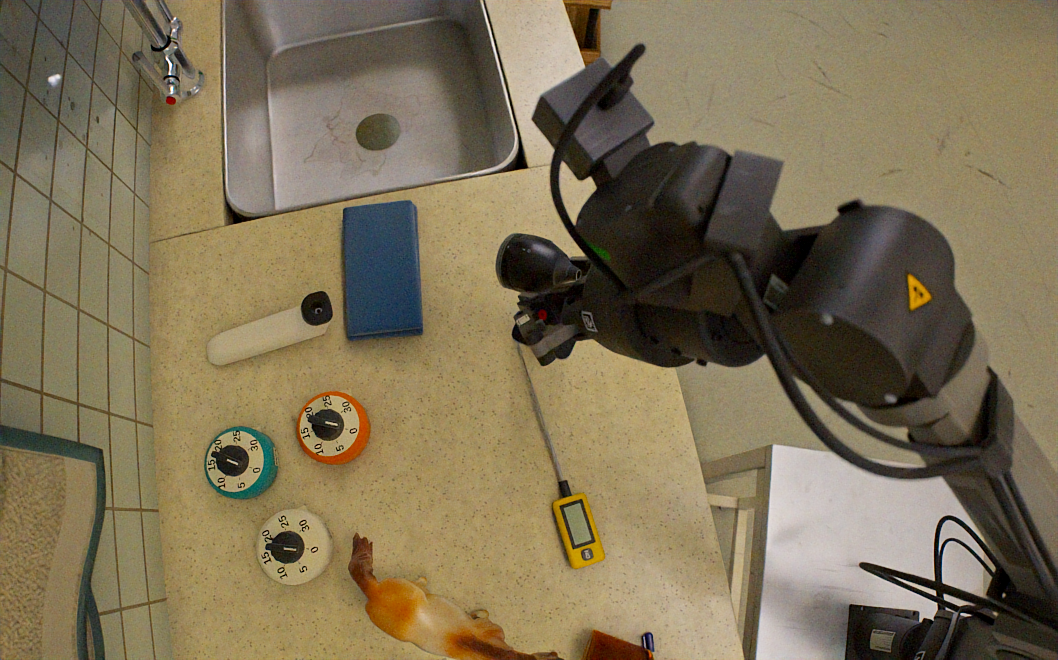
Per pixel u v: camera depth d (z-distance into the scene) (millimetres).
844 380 206
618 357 656
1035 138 1771
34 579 279
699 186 209
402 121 962
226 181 721
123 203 652
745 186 206
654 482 622
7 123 458
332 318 674
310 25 975
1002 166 1741
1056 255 1659
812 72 1833
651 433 635
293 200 929
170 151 737
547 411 643
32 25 501
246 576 606
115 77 661
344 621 593
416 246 681
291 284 685
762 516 665
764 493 670
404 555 609
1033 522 201
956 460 195
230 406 651
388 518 618
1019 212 1698
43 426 461
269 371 660
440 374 655
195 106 754
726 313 241
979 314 1613
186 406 652
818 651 613
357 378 656
